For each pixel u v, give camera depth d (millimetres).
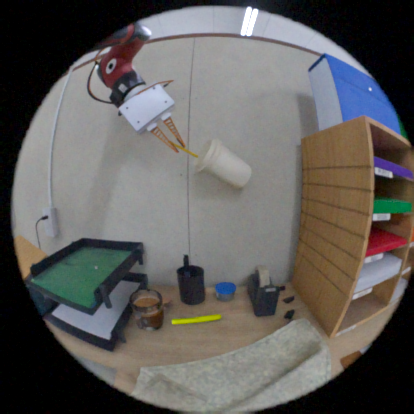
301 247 534
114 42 194
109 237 584
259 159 555
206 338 357
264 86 514
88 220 572
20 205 547
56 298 236
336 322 288
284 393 161
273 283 624
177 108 523
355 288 278
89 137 524
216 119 533
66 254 437
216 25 1287
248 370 247
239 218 583
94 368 189
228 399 175
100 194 559
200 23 1235
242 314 449
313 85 407
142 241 588
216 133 540
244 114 531
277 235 595
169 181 560
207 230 586
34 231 573
